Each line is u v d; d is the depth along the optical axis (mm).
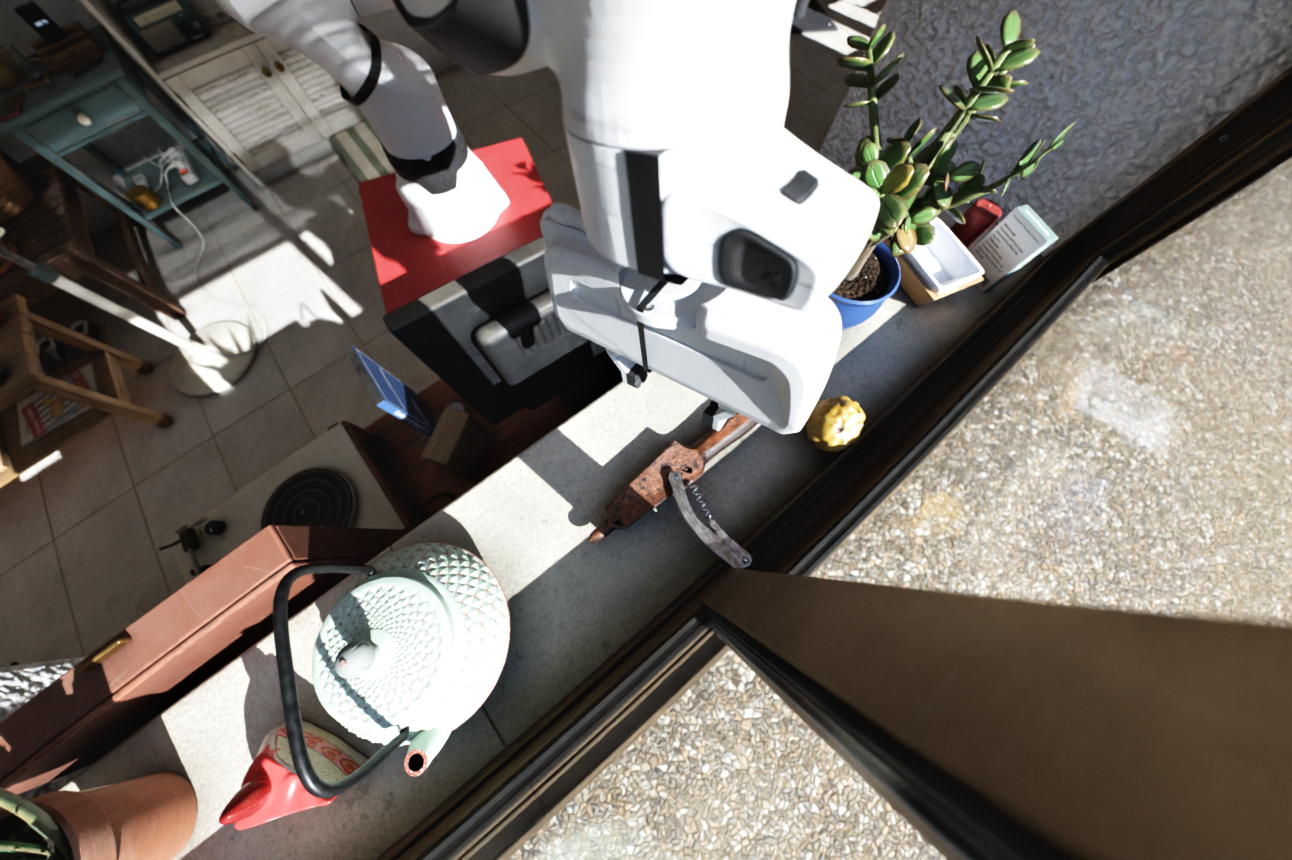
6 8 1113
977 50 254
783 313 179
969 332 488
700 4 92
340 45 387
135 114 1290
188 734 341
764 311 180
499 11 111
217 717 347
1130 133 431
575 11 100
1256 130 346
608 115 116
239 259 1654
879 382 488
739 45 102
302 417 1412
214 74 1419
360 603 297
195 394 1410
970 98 262
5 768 290
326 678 279
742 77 108
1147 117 413
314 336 1529
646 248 145
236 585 348
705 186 127
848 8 2497
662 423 461
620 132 117
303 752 197
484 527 416
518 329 481
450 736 350
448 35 127
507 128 1976
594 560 407
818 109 2099
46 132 1173
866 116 653
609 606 393
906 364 498
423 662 284
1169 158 418
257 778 279
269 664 364
